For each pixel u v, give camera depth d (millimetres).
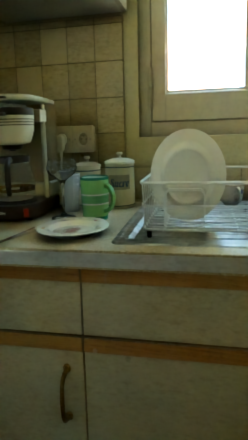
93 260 831
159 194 961
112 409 918
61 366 927
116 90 1361
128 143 1396
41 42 1388
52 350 925
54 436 964
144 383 889
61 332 912
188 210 950
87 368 913
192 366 858
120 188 1269
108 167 1274
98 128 1396
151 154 1385
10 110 1086
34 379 949
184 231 884
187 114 1361
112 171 1266
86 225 1030
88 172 1295
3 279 921
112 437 930
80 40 1358
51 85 1406
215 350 837
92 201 1085
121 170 1261
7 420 985
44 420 962
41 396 953
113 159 1279
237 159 1328
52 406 951
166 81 1362
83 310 891
